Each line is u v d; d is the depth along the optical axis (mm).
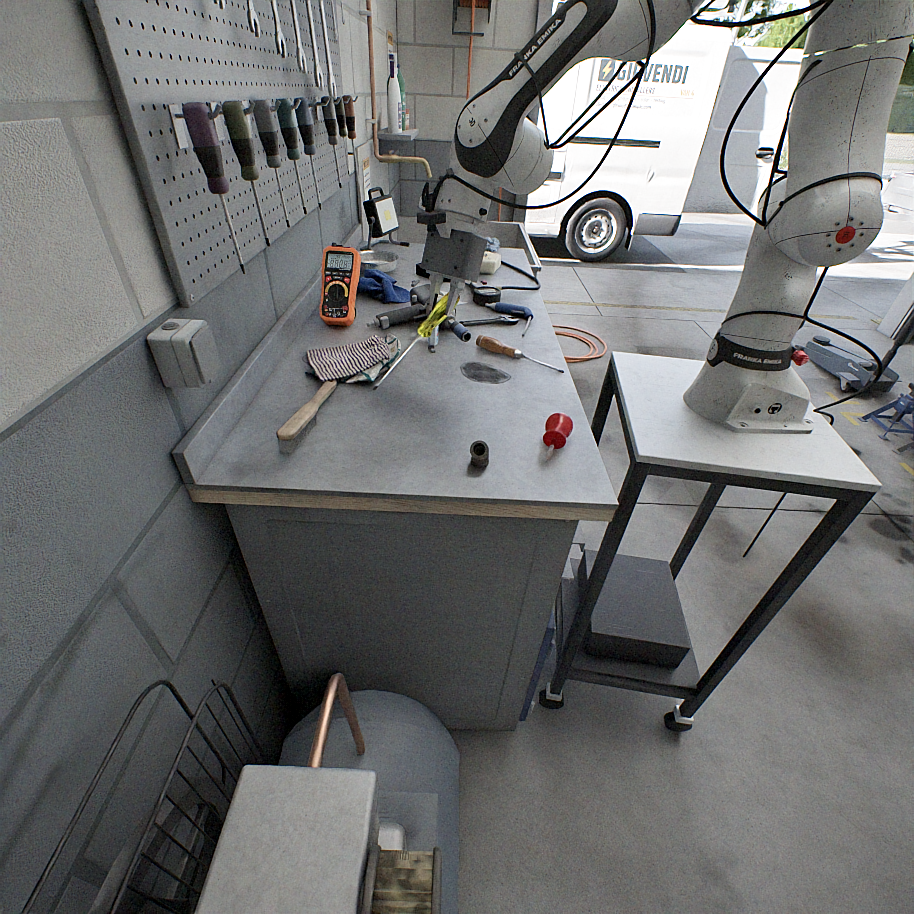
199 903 371
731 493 2130
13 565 436
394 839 551
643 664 1232
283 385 945
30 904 386
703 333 3598
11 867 449
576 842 1108
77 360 499
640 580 1321
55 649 490
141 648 631
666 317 3829
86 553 525
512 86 624
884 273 5185
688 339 3493
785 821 1160
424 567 866
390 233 1801
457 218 804
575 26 582
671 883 1058
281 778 439
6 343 419
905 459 2402
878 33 544
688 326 3696
